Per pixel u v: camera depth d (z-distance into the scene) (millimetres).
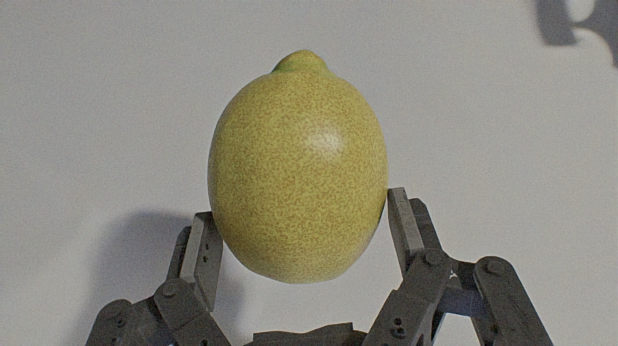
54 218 373
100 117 426
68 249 356
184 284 159
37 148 415
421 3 455
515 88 386
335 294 313
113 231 360
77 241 359
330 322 303
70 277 344
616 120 358
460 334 290
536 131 362
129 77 450
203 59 451
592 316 287
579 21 417
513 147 357
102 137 413
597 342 279
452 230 327
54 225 369
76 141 414
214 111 413
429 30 434
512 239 318
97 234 360
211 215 191
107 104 434
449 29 432
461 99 387
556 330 285
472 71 402
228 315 314
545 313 291
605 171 337
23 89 458
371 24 448
